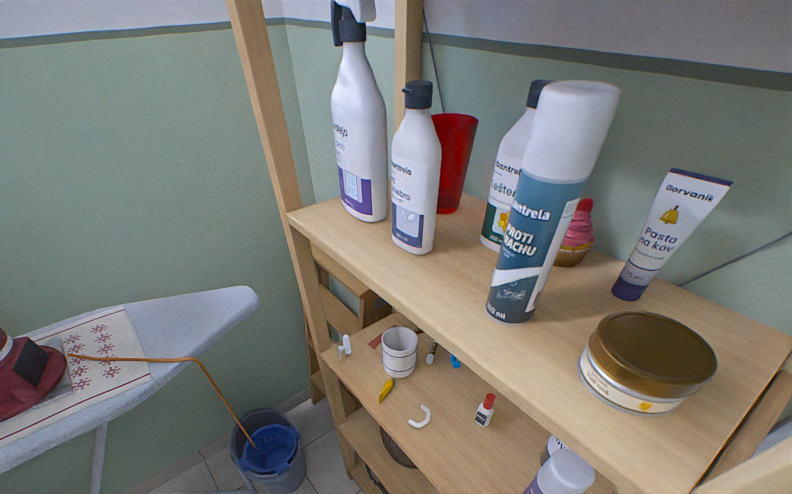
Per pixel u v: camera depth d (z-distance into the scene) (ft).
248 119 2.866
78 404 2.151
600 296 1.362
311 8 2.336
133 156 2.562
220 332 2.620
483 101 1.692
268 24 2.585
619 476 0.894
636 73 1.207
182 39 2.357
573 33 1.292
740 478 0.684
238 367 4.387
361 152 1.538
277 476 4.126
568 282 1.427
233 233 3.347
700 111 1.128
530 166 0.895
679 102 1.157
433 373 2.614
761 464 0.656
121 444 3.999
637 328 1.016
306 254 2.137
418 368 2.650
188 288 3.397
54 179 2.381
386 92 2.162
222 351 4.090
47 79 2.107
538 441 2.221
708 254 1.286
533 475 2.072
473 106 1.746
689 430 0.961
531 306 1.197
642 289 1.294
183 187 2.870
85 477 3.967
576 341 1.199
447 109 1.874
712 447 0.926
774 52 0.962
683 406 1.014
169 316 2.705
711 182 1.024
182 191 2.883
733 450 0.986
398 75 1.881
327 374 3.004
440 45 1.731
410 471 3.308
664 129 1.218
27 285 2.630
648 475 0.878
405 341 2.608
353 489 4.703
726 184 1.004
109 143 2.442
